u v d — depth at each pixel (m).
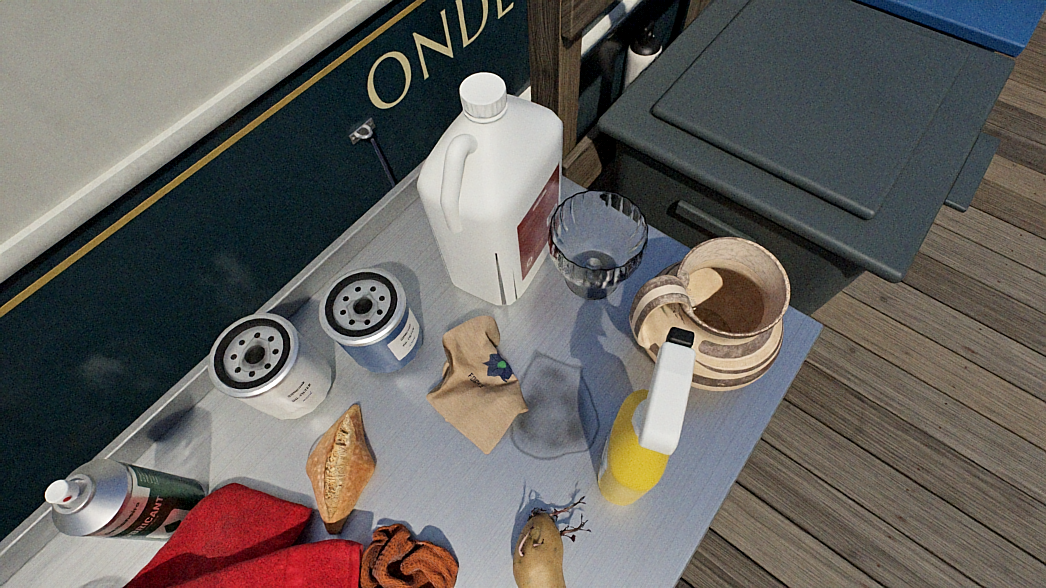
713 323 0.660
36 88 0.681
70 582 0.555
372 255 0.736
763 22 0.954
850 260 0.758
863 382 1.517
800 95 0.864
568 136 0.934
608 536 0.558
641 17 2.041
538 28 0.745
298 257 1.238
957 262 1.691
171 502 0.531
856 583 1.283
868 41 0.920
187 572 0.508
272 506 0.558
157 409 0.600
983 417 1.458
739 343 0.538
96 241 0.845
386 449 0.609
